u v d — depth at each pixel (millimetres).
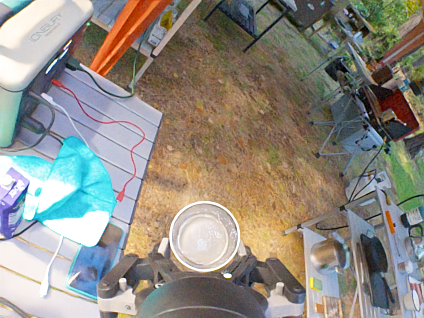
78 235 501
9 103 381
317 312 1446
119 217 584
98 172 592
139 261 221
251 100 2537
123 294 174
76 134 607
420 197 6136
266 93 2811
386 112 2475
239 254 234
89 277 475
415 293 1112
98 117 667
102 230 533
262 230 1811
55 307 420
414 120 2462
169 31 1325
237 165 1960
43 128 489
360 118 3411
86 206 546
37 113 564
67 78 656
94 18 1289
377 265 1539
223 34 2857
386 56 3800
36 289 414
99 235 524
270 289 210
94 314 456
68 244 489
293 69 3762
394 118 2417
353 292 2179
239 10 2722
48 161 536
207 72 2286
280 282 185
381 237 3140
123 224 583
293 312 170
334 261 1596
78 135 609
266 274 217
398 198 4492
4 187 322
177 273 180
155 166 1510
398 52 3654
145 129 747
